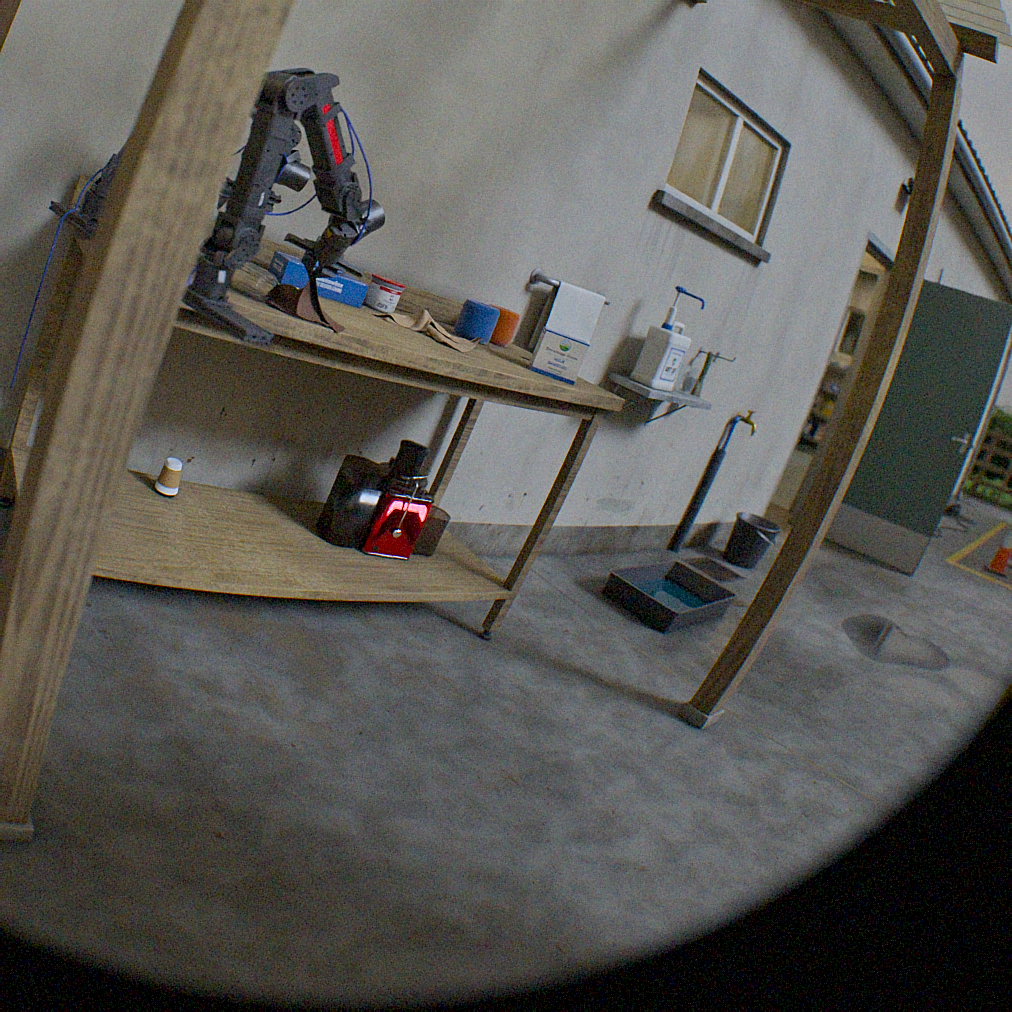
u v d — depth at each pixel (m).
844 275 3.847
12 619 0.703
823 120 3.466
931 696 1.785
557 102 2.558
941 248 4.834
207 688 1.387
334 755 1.273
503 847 1.035
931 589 3.316
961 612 2.867
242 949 0.633
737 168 4.399
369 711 1.487
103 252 0.727
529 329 2.649
